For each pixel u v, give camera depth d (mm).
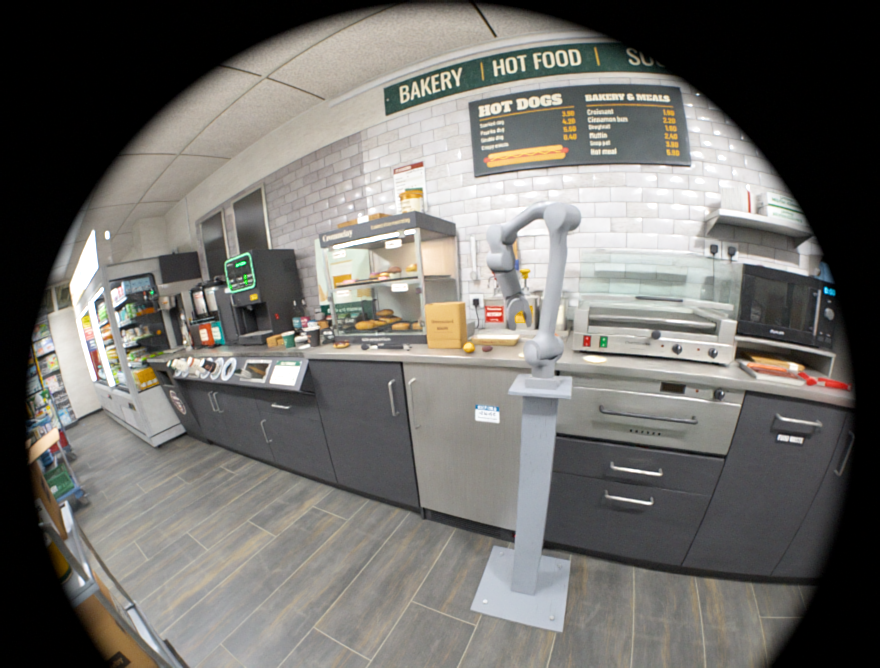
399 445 1548
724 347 878
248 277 1898
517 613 1148
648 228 1244
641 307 1257
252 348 1980
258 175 2072
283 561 1475
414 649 1051
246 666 947
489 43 1102
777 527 863
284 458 2109
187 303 2575
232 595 1261
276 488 2085
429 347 1382
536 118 1214
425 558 1474
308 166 1857
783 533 855
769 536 890
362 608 1227
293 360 1666
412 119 1464
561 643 1014
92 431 3478
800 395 691
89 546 778
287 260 2086
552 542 1447
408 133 1511
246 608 1202
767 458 821
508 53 1090
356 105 1544
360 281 1453
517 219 771
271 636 1085
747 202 869
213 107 1264
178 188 2287
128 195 1923
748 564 967
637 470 1035
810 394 670
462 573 1375
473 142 1392
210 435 2620
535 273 1577
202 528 1693
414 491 1635
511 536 1502
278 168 1970
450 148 1467
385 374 1410
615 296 992
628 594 1155
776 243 958
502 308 1516
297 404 1792
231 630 1088
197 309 2378
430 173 1572
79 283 2590
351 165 1734
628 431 1032
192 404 2577
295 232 2131
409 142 1535
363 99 1510
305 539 1623
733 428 855
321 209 1959
